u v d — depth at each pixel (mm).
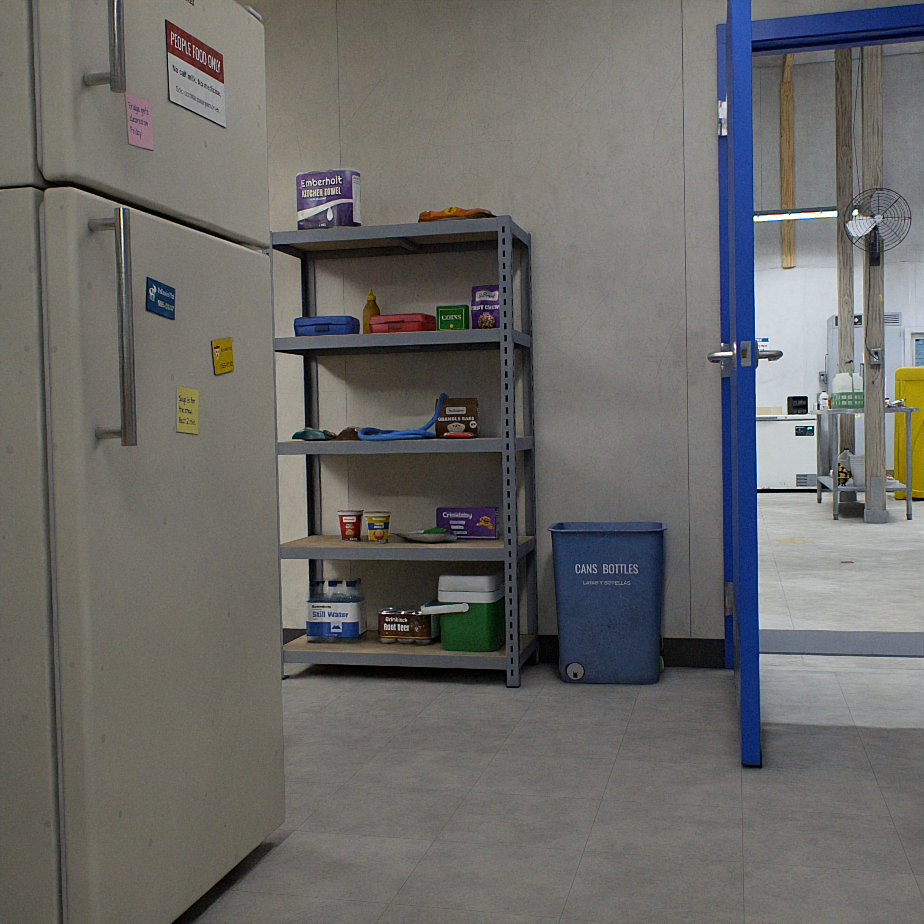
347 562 4092
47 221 1582
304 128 4069
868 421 8724
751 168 2647
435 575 4014
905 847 2189
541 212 3875
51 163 1576
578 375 3866
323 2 4034
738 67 2644
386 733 3075
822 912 1910
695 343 3769
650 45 3767
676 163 3762
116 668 1666
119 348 1602
